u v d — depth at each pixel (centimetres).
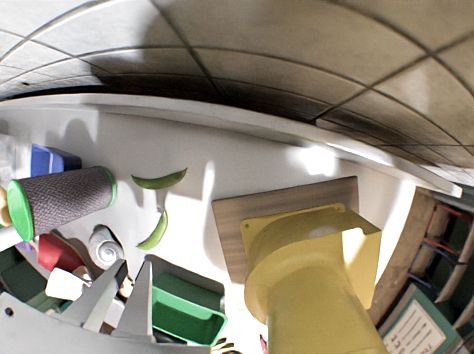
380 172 21.4
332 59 6.8
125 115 24.2
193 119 17.8
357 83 8.1
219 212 23.7
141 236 26.8
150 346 6.1
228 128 20.3
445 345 33.3
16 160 30.0
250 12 5.1
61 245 27.7
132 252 27.6
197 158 24.0
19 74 10.3
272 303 13.5
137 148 24.7
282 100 15.8
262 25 5.8
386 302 112.2
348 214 20.3
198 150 23.8
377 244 14.6
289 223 19.9
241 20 5.7
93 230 28.2
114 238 27.7
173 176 24.0
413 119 8.7
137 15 5.5
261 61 9.2
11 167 30.9
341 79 8.4
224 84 14.9
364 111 11.6
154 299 28.2
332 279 12.6
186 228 25.6
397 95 7.2
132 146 24.8
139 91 22.1
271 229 20.7
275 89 13.4
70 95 15.4
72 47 7.8
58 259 25.8
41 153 24.7
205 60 10.4
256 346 28.3
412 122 9.2
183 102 14.2
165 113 16.5
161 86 18.5
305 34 5.7
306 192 22.1
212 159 23.8
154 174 25.0
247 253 23.6
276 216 22.5
